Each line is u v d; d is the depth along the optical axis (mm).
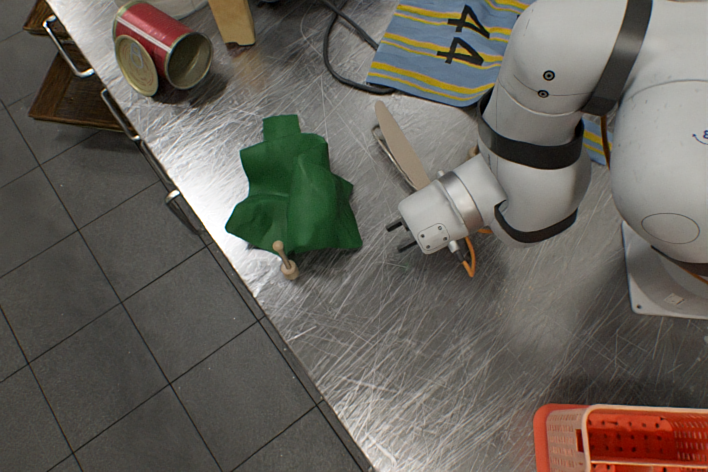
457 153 727
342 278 659
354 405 600
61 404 1416
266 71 787
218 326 1492
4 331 1497
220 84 779
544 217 479
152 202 1648
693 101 310
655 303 632
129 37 712
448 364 616
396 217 690
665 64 331
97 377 1442
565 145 424
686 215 305
